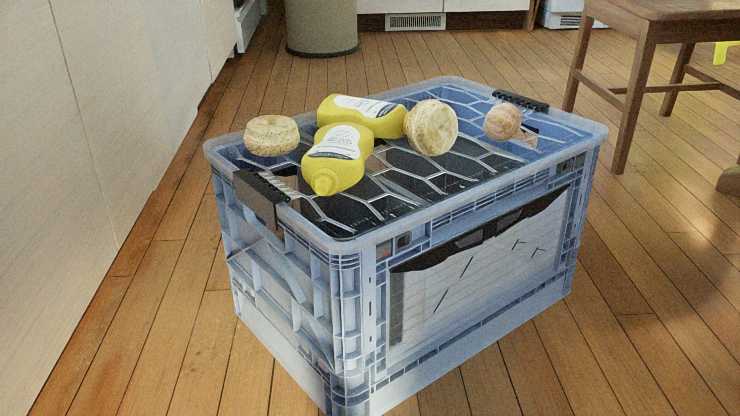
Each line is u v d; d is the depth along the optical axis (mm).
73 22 999
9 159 793
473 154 1052
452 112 943
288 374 1025
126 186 1215
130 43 1268
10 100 800
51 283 893
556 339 1093
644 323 1129
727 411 945
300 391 991
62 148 943
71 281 958
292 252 877
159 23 1492
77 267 981
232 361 1053
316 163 834
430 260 867
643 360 1044
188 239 1405
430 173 1167
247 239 1016
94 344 1095
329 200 1068
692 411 945
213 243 1389
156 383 1010
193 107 1804
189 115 1753
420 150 940
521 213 974
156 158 1416
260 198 846
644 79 1532
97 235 1064
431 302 1181
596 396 974
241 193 900
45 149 889
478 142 1017
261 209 856
